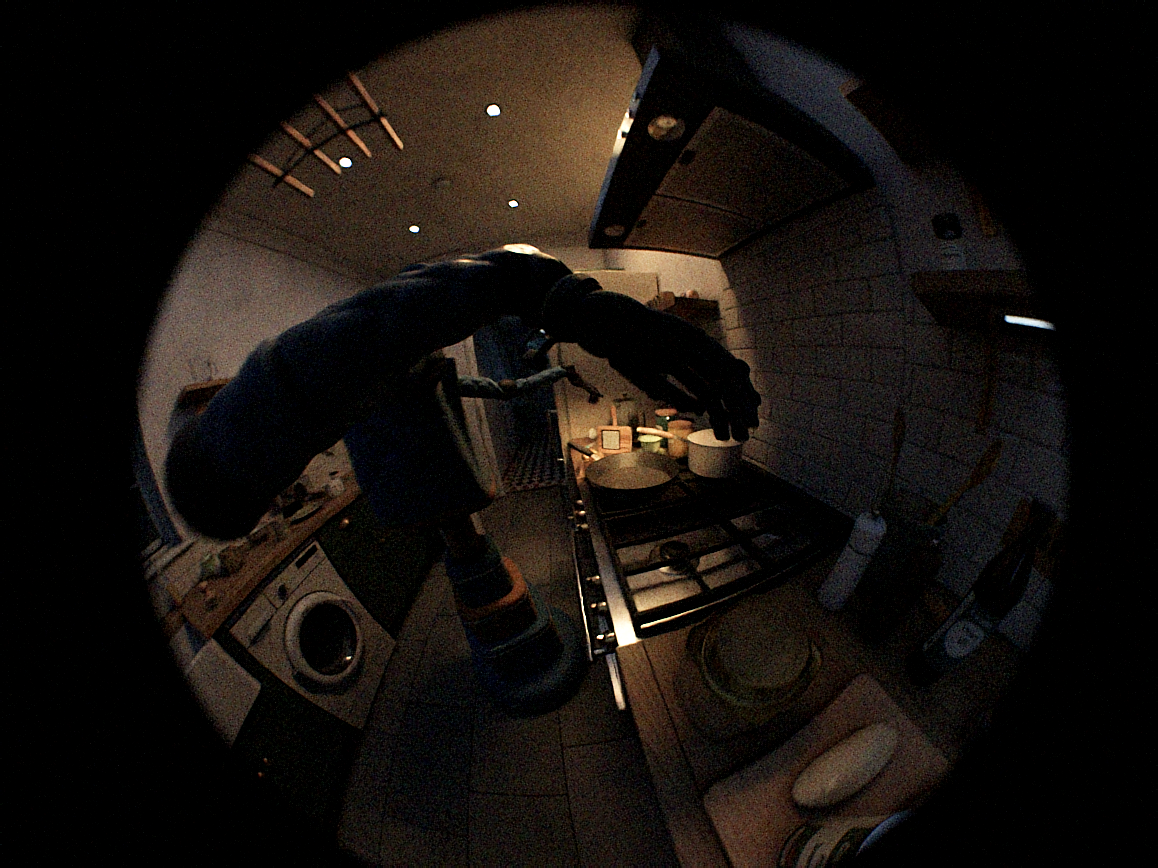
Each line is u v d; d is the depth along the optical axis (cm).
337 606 61.6
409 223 95.0
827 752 6.6
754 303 56.9
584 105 37.3
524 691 68.2
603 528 51.3
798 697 9.9
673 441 91.0
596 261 195.8
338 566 71.3
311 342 6.5
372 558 97.8
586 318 16.2
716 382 19.4
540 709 71.2
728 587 31.9
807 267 35.0
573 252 188.5
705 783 9.6
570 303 15.8
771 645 13.6
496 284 15.1
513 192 101.4
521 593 70.8
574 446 87.0
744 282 57.4
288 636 31.1
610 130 55.6
